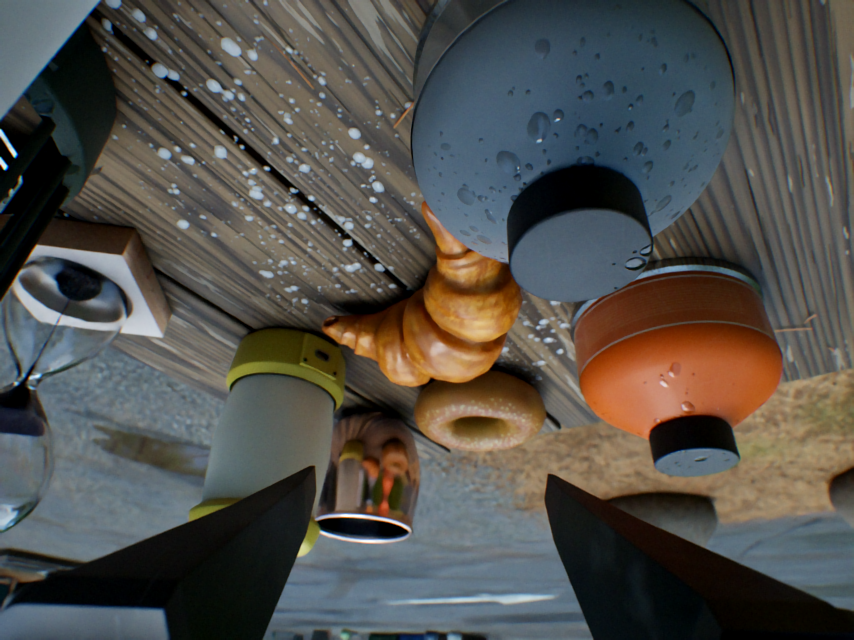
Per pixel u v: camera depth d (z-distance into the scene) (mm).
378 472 415
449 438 424
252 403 334
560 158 149
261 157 255
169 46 206
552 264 157
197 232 292
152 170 258
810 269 287
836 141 223
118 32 208
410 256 298
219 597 105
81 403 1991
